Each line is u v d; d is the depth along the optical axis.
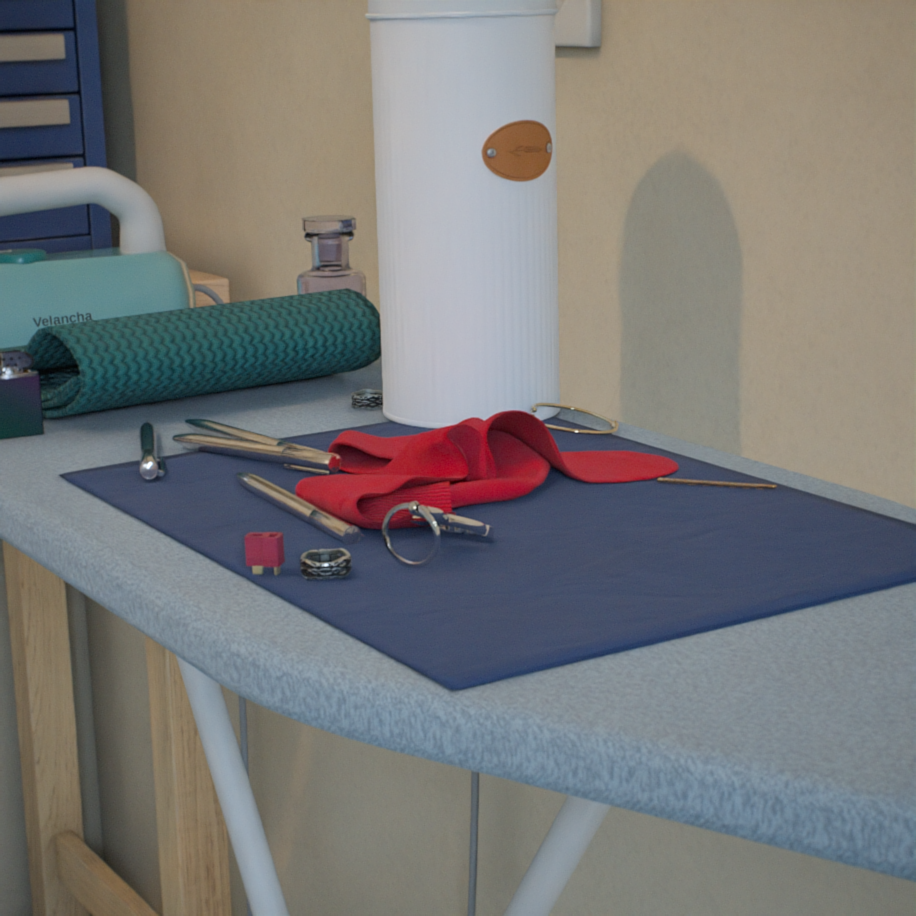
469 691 0.734
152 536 0.958
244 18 1.792
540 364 1.172
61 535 0.976
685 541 0.915
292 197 1.761
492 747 0.717
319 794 1.894
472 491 0.979
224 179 1.879
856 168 1.135
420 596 0.842
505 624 0.802
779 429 1.228
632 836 1.436
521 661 0.758
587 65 1.347
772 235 1.207
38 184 1.537
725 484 1.011
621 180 1.332
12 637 2.324
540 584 0.855
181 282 1.576
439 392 1.160
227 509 0.994
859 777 0.646
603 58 1.330
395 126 1.138
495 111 1.122
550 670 0.754
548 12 1.133
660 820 1.402
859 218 1.139
